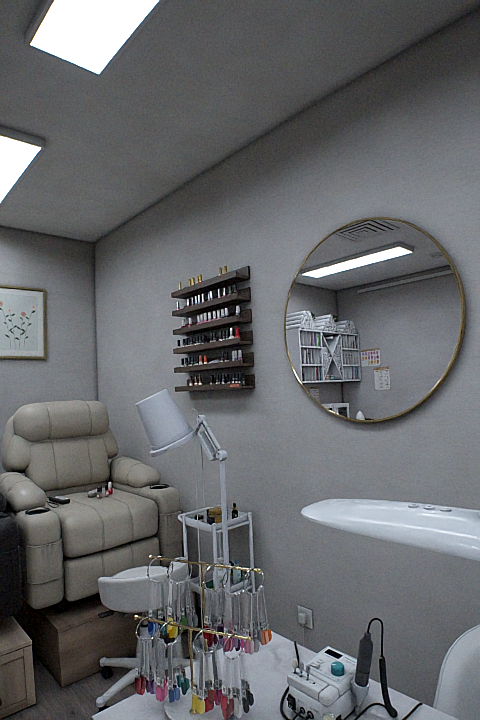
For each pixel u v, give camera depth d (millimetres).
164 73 1727
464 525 478
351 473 1825
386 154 1704
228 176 2406
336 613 1872
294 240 2056
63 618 2146
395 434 1680
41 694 1981
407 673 1625
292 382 2065
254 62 1689
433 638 1554
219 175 2463
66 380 3445
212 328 2427
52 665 2113
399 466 1667
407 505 567
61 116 1960
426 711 767
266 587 2184
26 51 1552
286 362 2093
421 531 496
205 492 2550
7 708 1824
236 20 1477
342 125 1855
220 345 2296
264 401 2200
